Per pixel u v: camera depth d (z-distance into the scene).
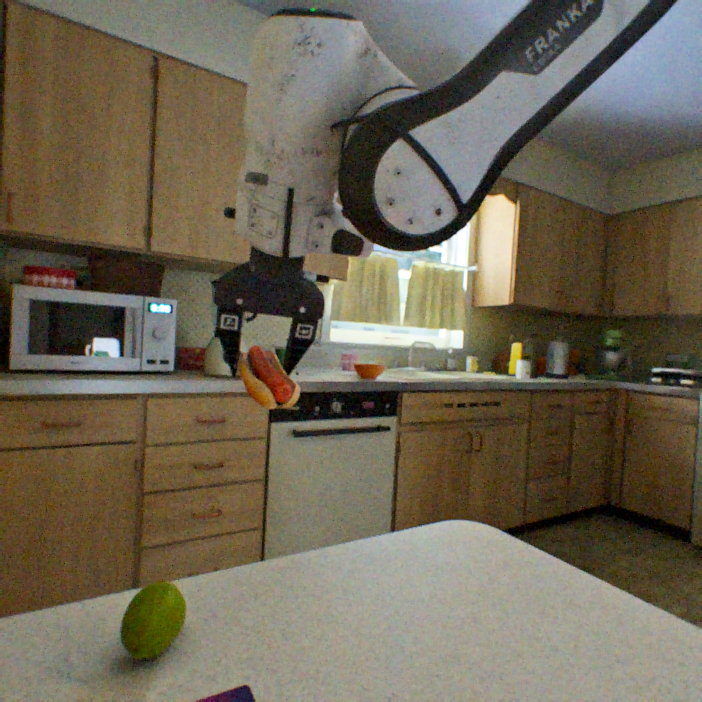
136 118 1.629
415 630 0.499
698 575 2.207
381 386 1.884
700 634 0.521
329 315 2.440
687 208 2.834
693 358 3.012
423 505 2.063
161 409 1.459
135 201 1.640
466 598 0.569
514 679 0.433
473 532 0.775
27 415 1.273
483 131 0.269
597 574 2.160
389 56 2.081
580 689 0.425
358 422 1.864
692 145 2.773
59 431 1.315
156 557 1.473
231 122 1.808
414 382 1.977
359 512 1.889
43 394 1.299
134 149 1.631
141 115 1.637
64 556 1.329
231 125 1.809
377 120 0.270
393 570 0.629
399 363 2.704
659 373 2.760
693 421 2.527
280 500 1.696
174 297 2.036
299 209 0.368
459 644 0.480
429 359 2.827
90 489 1.356
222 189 1.802
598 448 2.805
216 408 1.552
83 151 1.549
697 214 2.786
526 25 0.250
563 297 3.016
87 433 1.352
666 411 2.646
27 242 1.589
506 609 0.550
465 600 0.564
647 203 3.036
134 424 1.419
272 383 0.440
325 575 0.606
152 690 0.395
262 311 0.451
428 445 2.062
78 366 1.482
